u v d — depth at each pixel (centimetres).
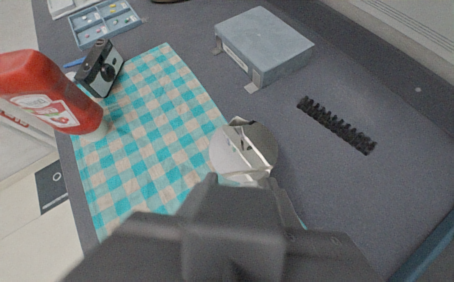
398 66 32.3
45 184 125.5
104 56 36.5
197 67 40.8
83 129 29.7
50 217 115.9
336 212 26.5
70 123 28.2
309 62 39.6
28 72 19.8
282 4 47.0
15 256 106.6
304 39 35.6
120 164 31.7
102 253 6.7
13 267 103.9
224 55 41.9
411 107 33.4
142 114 36.0
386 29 32.1
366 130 31.9
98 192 29.7
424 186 27.2
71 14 54.5
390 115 32.9
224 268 5.6
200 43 44.3
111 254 6.7
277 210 6.8
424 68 29.6
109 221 27.7
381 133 31.4
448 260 19.2
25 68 19.6
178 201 28.4
